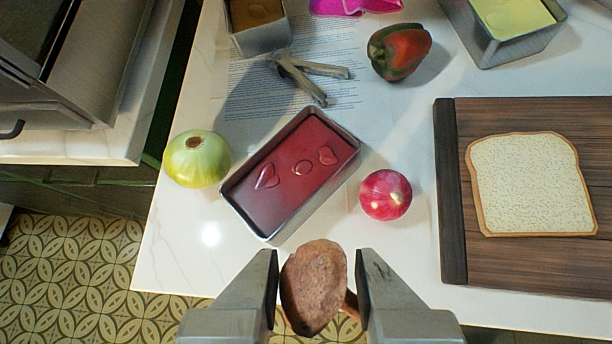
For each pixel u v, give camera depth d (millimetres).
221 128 513
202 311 101
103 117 512
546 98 418
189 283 431
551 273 346
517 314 356
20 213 1615
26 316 1409
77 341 1331
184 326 96
